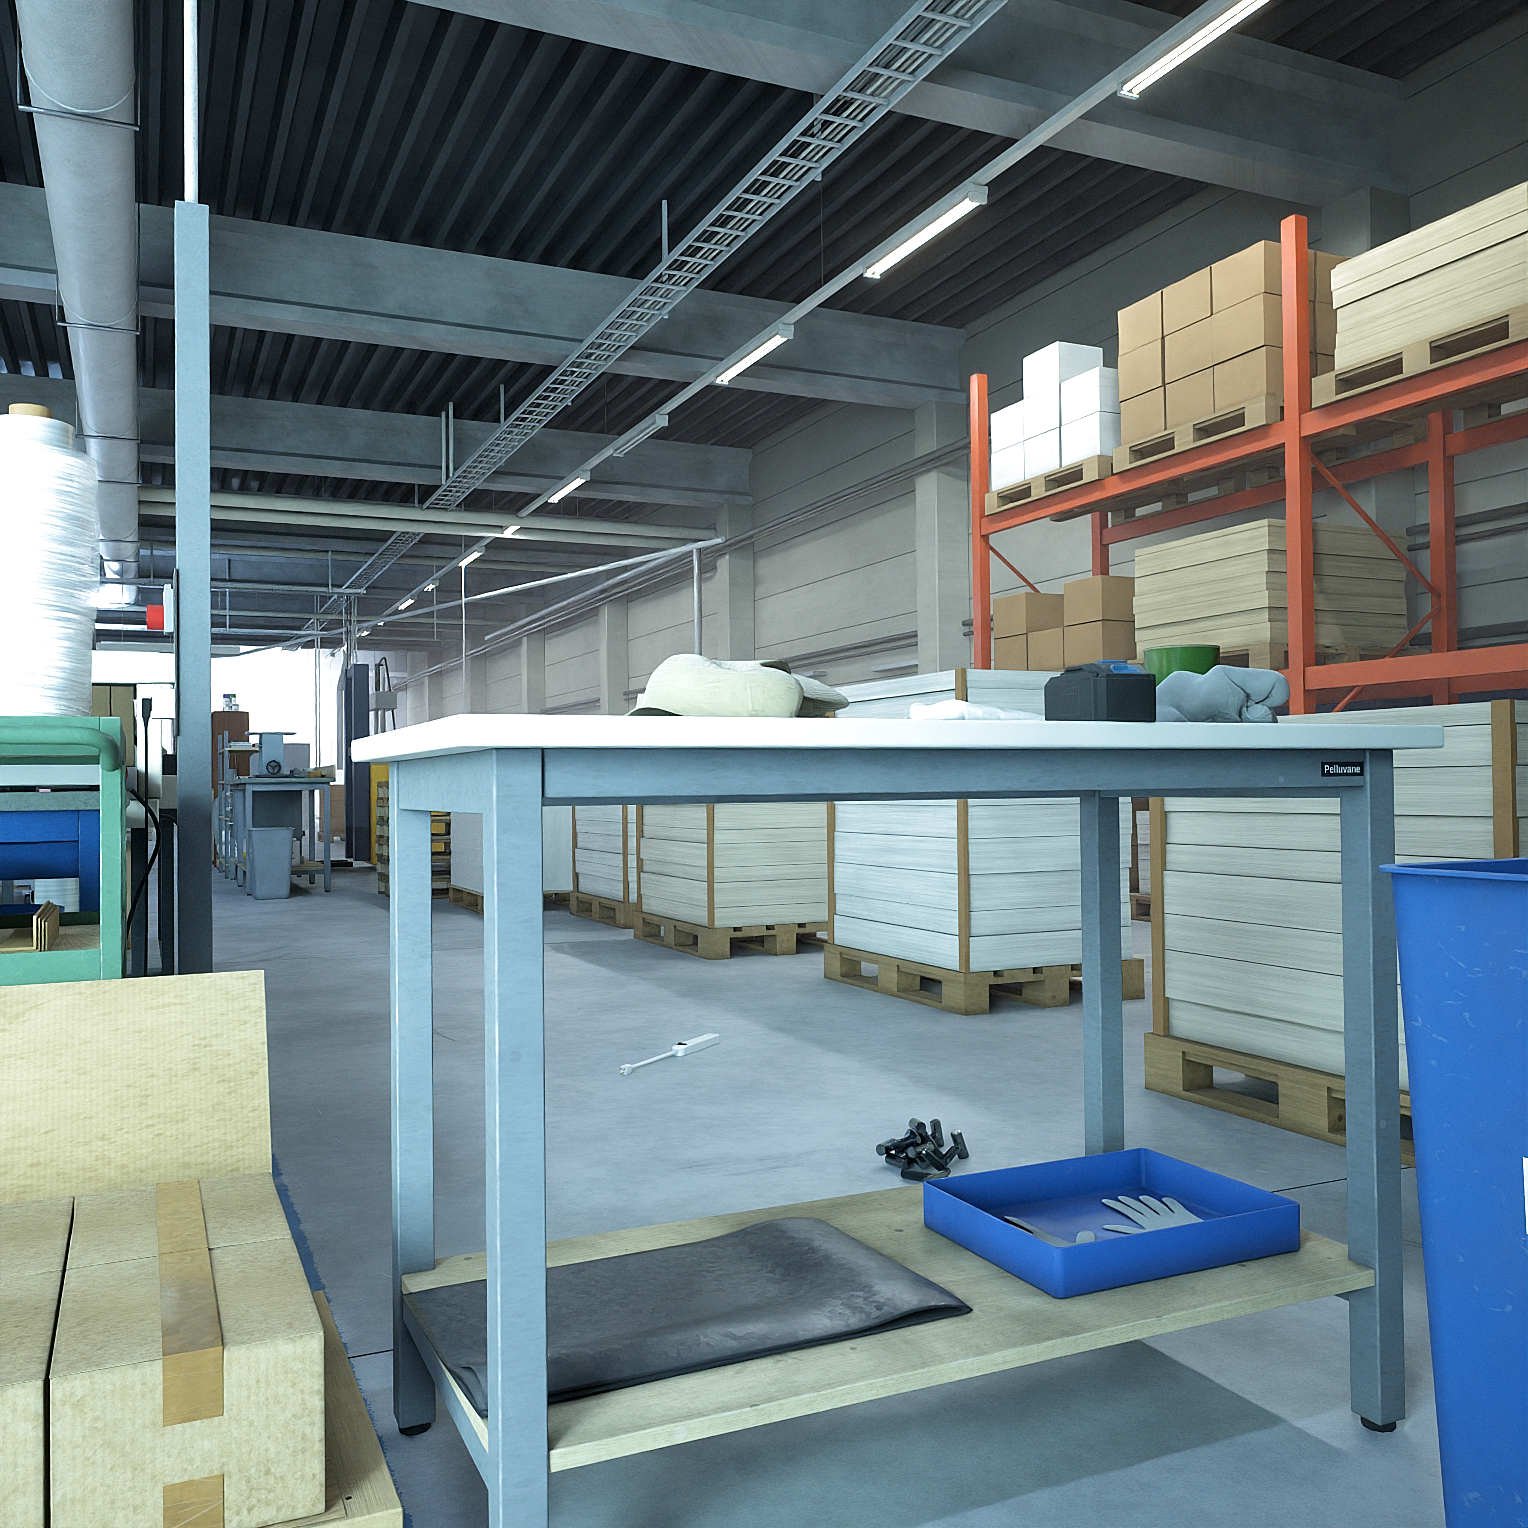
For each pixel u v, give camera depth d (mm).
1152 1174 1961
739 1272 1651
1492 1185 1086
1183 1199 1902
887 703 5184
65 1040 1865
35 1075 1833
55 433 2024
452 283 10676
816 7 6629
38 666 1968
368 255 10325
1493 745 2614
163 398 14103
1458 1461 1127
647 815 7059
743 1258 1698
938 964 4823
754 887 6306
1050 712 1526
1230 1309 1548
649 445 16335
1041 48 7187
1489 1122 1086
